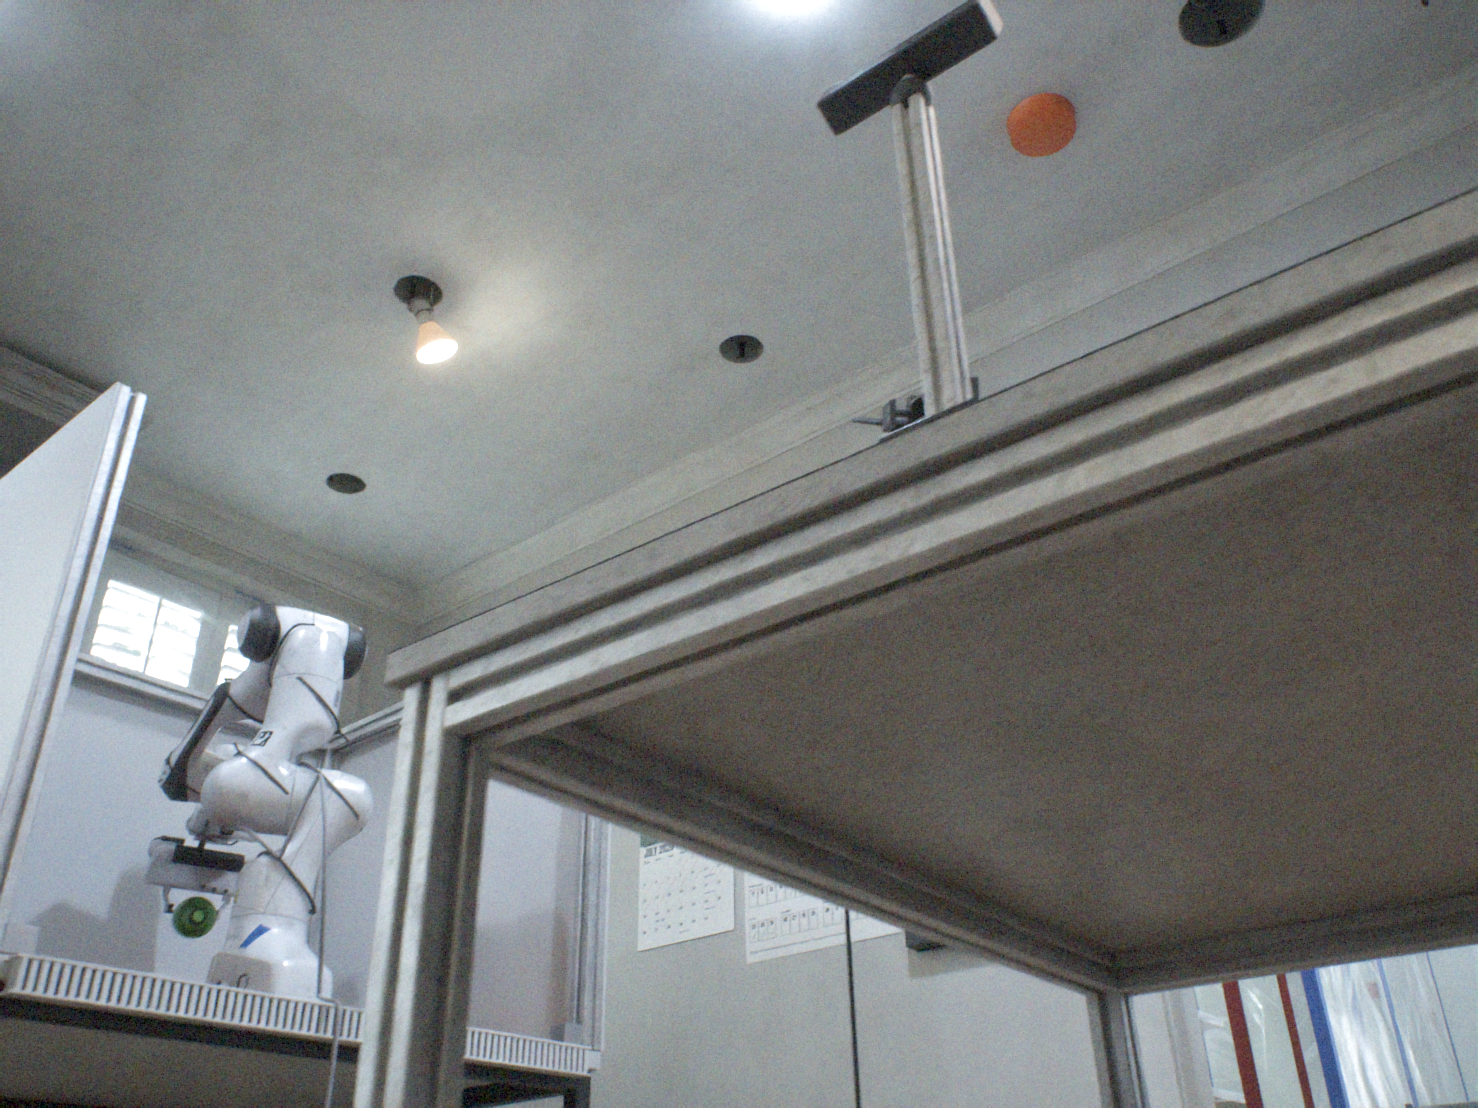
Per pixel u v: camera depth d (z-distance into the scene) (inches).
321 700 82.41
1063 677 34.32
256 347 126.51
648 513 148.30
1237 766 40.27
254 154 105.60
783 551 27.45
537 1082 80.18
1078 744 38.44
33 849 97.50
